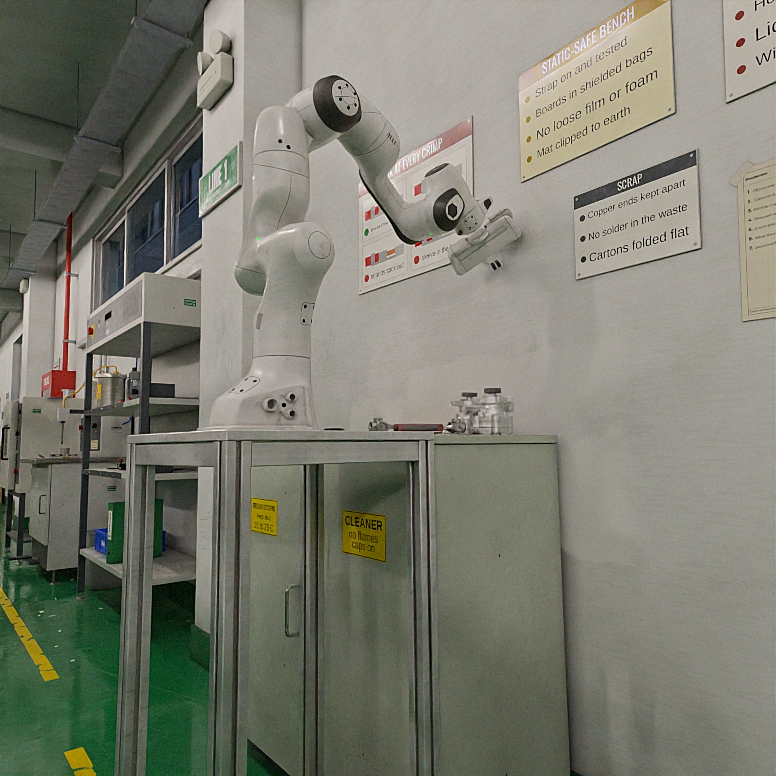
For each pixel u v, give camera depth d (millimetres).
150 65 3316
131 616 1096
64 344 6285
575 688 1449
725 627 1192
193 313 3049
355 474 1404
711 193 1251
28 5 3585
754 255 1179
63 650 2787
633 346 1369
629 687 1342
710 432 1229
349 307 2296
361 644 1354
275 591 1685
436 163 1928
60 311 7144
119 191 5175
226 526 855
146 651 1110
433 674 1105
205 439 913
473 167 1801
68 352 6651
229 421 1041
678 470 1276
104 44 3915
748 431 1174
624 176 1408
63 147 4854
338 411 2323
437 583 1229
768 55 1178
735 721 1172
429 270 1932
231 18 2631
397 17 2137
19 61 4089
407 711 1221
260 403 1065
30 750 1876
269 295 1114
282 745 1611
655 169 1344
